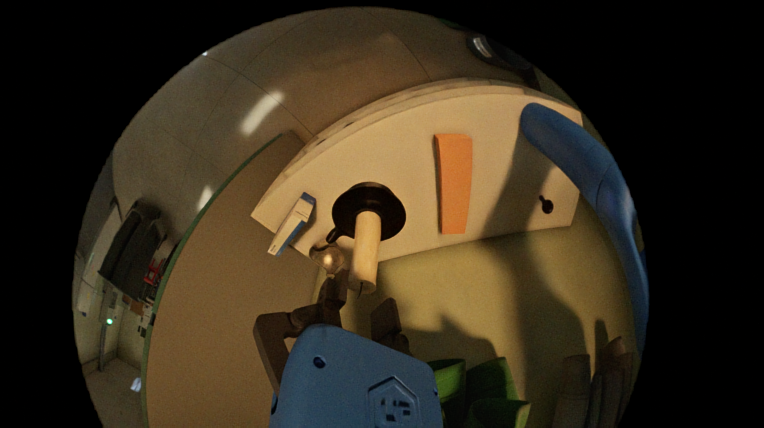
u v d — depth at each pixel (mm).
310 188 291
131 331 2060
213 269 328
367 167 246
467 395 226
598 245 128
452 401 213
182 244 260
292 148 568
